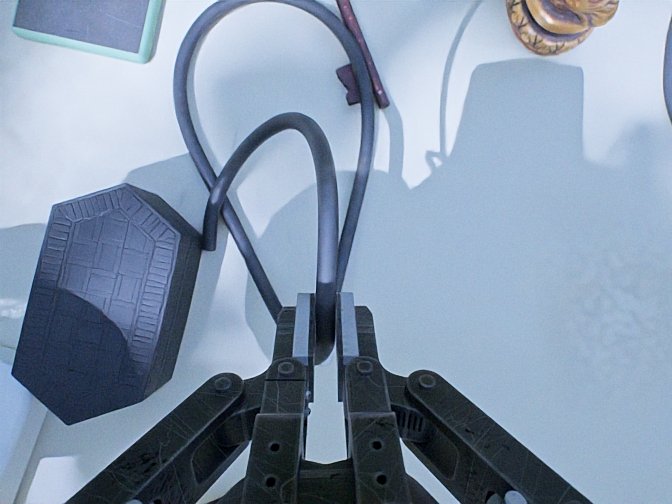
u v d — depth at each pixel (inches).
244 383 5.75
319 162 6.95
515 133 10.82
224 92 10.63
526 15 10.24
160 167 10.56
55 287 8.76
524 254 10.78
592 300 10.81
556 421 10.74
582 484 10.74
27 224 10.45
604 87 10.89
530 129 10.83
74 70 10.54
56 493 10.39
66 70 10.53
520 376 10.73
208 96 10.62
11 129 10.47
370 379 5.58
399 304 10.68
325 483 4.50
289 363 5.70
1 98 10.48
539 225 10.80
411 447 5.79
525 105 10.83
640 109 10.91
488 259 10.75
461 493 5.20
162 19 10.61
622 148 10.88
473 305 10.73
